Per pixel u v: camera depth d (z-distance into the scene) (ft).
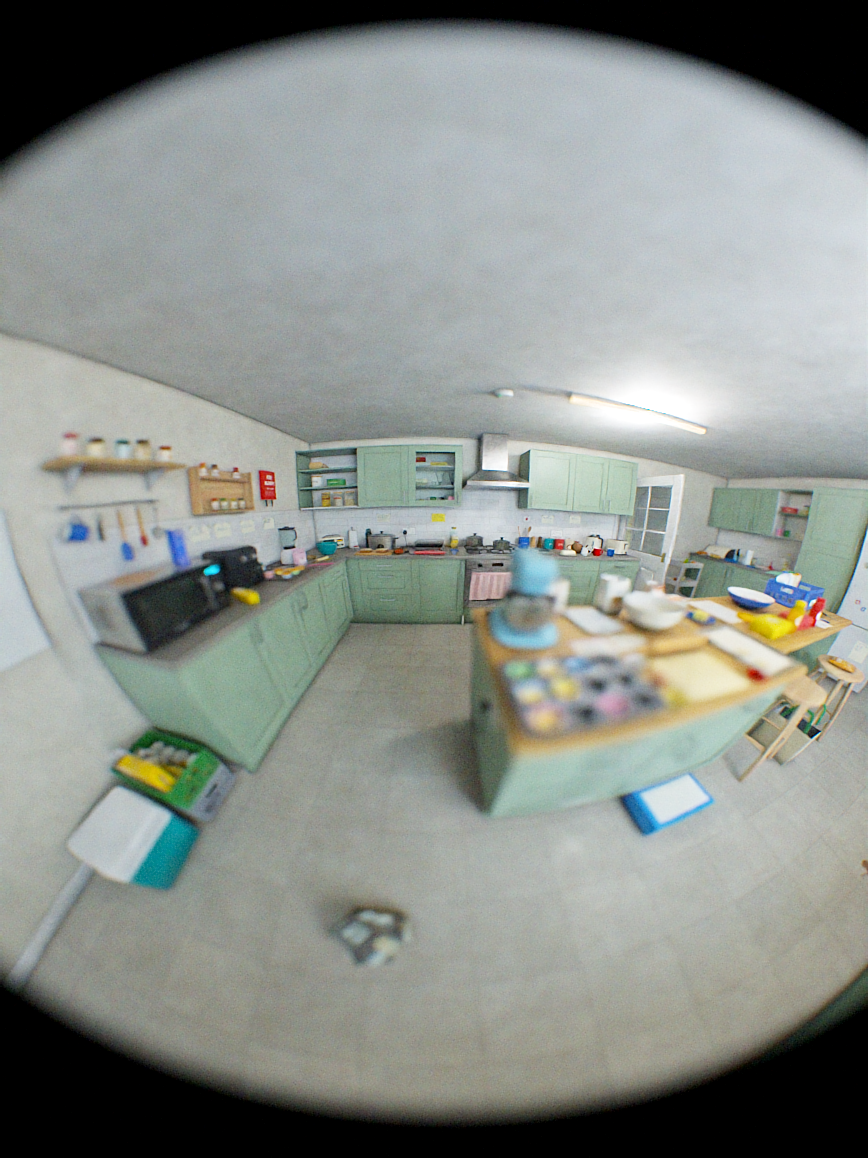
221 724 2.339
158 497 2.890
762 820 1.207
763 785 1.756
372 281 1.364
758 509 6.811
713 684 1.719
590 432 6.393
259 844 1.616
